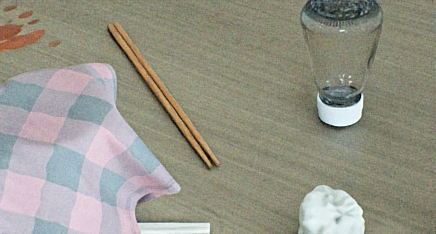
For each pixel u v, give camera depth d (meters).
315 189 0.854
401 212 0.888
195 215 0.894
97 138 0.778
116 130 0.783
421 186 0.913
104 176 0.799
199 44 1.098
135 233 0.822
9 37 1.120
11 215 0.768
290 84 1.037
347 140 0.966
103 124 0.781
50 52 1.096
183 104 1.018
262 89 1.032
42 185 0.767
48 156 0.764
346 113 0.968
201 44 1.098
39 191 0.767
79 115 0.785
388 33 1.102
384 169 0.932
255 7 1.151
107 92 0.807
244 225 0.883
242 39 1.103
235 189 0.919
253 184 0.923
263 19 1.132
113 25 1.133
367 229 0.874
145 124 0.995
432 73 1.043
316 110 1.003
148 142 0.974
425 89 1.023
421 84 1.030
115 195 0.814
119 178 0.808
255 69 1.059
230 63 1.069
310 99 1.017
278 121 0.992
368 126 0.981
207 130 0.985
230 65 1.066
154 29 1.124
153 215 0.896
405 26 1.111
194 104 1.017
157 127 0.991
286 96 1.022
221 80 1.047
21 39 1.116
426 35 1.096
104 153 0.788
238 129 0.984
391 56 1.069
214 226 0.883
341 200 0.834
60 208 0.773
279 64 1.065
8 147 0.768
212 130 0.985
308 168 0.937
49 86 0.807
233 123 0.992
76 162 0.772
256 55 1.079
